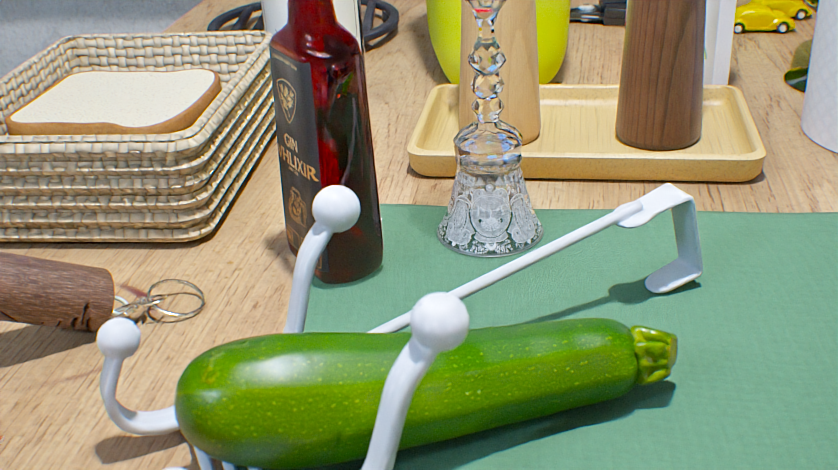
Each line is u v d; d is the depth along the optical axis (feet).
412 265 1.681
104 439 1.307
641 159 1.896
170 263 1.735
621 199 1.871
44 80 2.149
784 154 2.019
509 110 2.026
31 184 1.734
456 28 2.320
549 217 1.813
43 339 1.534
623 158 1.901
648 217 1.457
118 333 1.188
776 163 1.981
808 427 1.253
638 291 1.568
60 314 1.460
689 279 1.552
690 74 1.947
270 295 1.619
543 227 1.779
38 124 1.868
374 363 1.151
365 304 1.575
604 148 2.046
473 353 1.204
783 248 1.668
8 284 1.404
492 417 1.219
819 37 2.003
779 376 1.351
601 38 2.805
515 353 1.221
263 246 1.775
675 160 1.886
